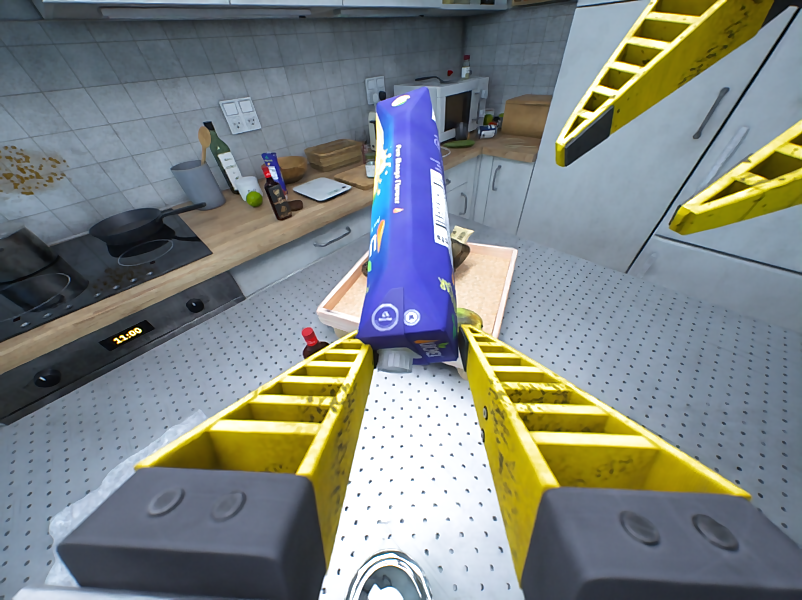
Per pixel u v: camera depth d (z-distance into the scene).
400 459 0.475
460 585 0.361
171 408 0.571
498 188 1.607
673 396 0.526
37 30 0.760
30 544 0.420
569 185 1.338
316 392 0.081
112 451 0.515
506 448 0.065
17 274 0.784
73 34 0.802
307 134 1.393
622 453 0.056
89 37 0.823
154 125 1.000
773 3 0.102
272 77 1.183
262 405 0.070
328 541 0.058
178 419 0.554
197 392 0.595
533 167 1.415
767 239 0.937
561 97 1.181
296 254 1.028
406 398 0.556
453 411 0.531
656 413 0.505
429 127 0.155
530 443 0.056
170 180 1.101
